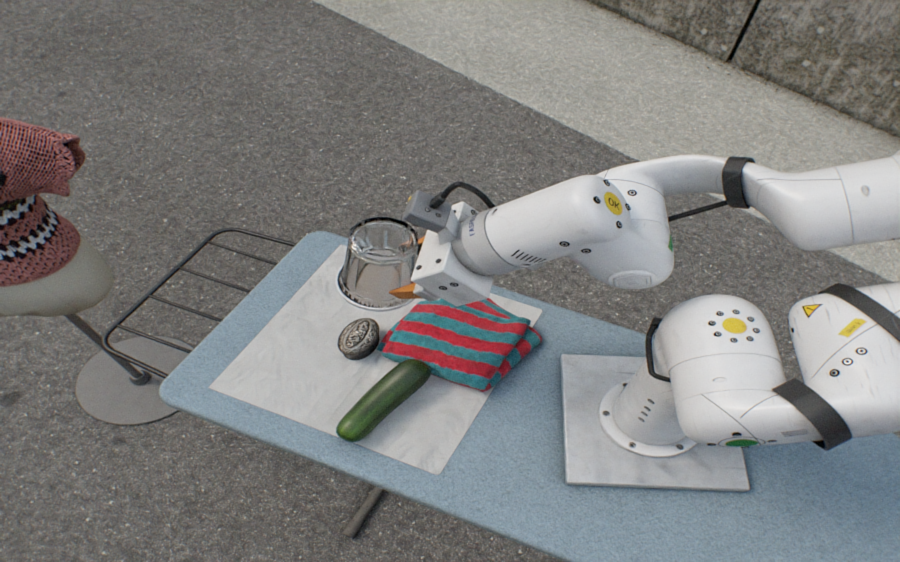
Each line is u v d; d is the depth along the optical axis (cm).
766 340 67.3
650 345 74.7
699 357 66.5
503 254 65.5
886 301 63.3
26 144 98.4
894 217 58.8
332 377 97.7
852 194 59.3
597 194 60.6
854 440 94.5
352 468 90.4
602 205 60.5
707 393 64.2
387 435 92.9
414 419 94.3
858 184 59.4
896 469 92.3
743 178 64.5
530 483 89.8
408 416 94.6
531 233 62.9
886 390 58.8
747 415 62.0
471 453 91.8
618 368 98.2
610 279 67.0
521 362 100.0
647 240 64.6
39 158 100.0
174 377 97.2
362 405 91.0
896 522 88.2
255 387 96.5
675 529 86.9
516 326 99.3
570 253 64.3
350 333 97.3
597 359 99.0
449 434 93.2
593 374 97.6
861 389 59.5
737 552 85.5
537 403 96.3
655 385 76.9
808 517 88.2
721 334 66.7
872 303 63.2
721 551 85.5
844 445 94.0
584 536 86.1
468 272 69.0
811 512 88.6
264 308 104.2
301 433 92.9
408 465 90.7
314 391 96.4
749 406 62.1
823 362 62.8
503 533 86.6
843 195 59.5
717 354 65.8
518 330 98.9
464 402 96.0
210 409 94.5
